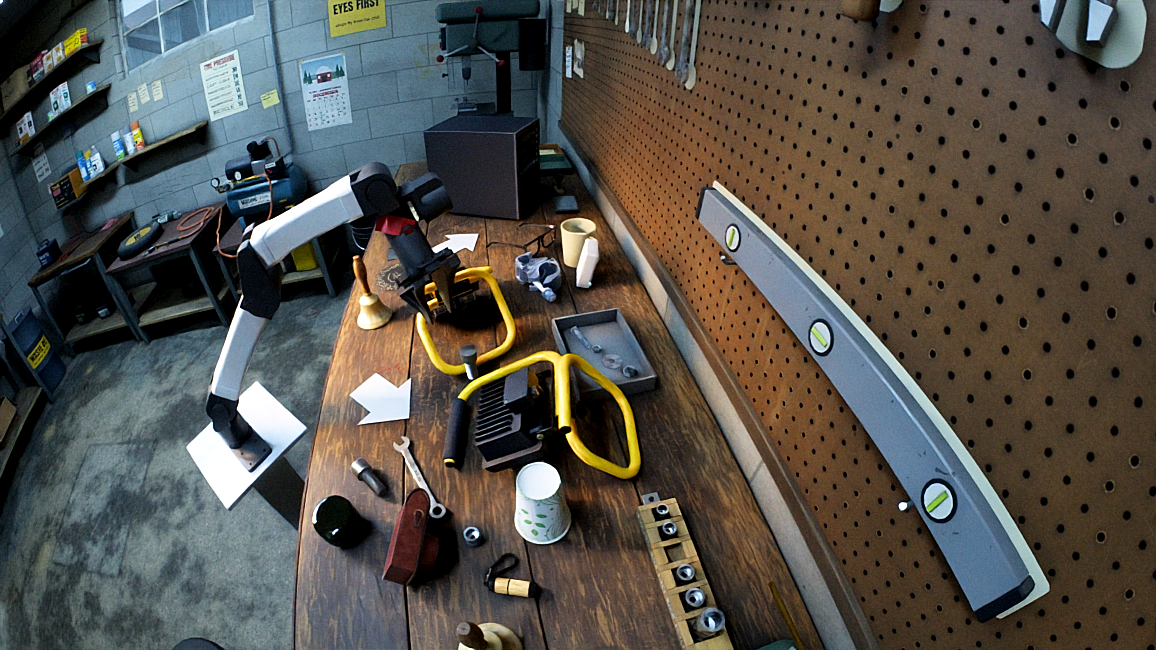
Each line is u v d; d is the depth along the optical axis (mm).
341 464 622
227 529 1263
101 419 1467
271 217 2184
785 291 448
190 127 1687
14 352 1107
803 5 335
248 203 1942
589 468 659
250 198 1929
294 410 1755
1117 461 128
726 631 456
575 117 1420
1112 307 133
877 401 331
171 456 1436
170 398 1687
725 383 647
